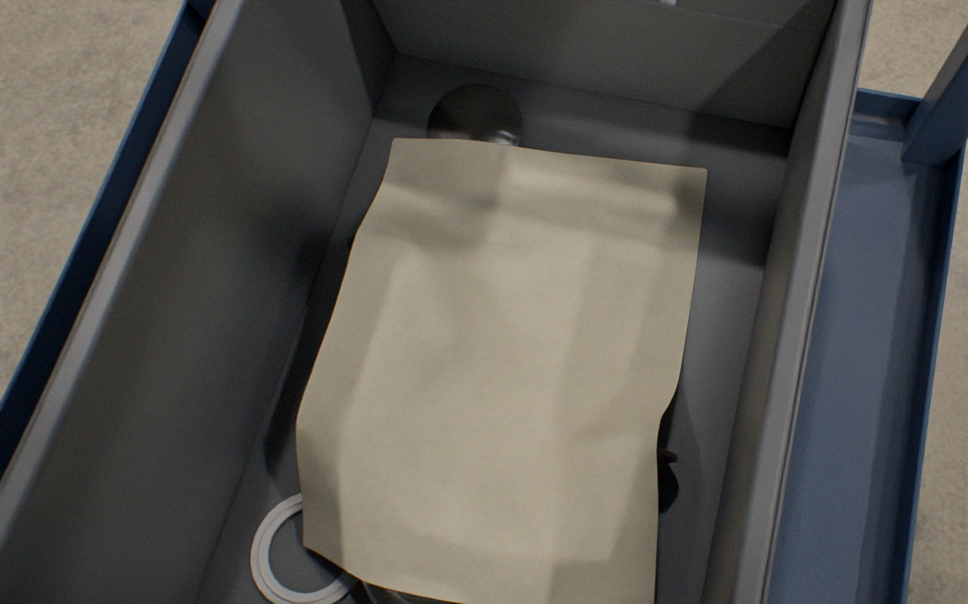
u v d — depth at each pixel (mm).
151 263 365
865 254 528
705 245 518
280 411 493
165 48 551
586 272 510
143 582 410
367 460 435
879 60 800
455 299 470
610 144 540
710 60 486
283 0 421
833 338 512
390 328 454
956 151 521
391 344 451
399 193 527
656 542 436
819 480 488
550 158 537
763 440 325
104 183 523
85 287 525
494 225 524
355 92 516
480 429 459
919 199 538
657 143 539
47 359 508
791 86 493
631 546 434
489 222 524
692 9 447
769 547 315
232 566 469
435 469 437
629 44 489
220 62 382
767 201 526
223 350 434
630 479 435
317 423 441
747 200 526
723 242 518
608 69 519
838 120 365
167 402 397
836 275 524
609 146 540
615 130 543
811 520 481
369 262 463
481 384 464
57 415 334
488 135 538
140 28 827
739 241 518
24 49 822
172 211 371
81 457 349
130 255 353
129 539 392
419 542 425
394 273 463
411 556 425
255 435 485
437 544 423
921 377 492
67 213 771
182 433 415
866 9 381
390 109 550
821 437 495
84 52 820
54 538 344
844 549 476
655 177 532
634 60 504
